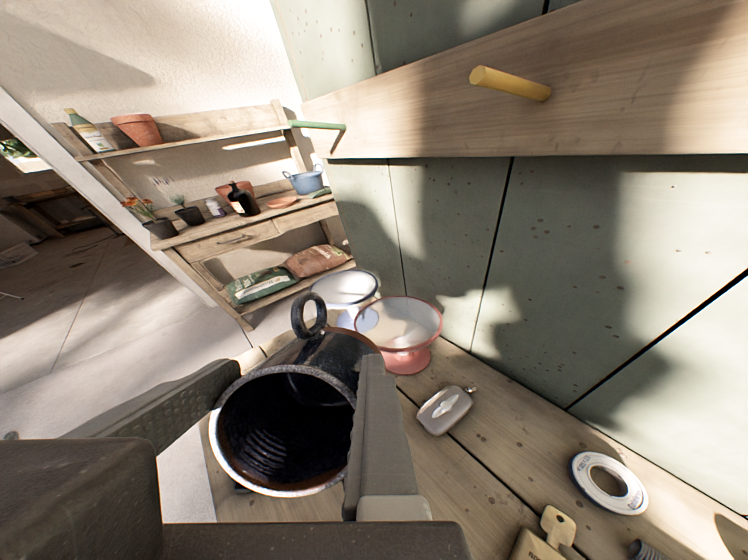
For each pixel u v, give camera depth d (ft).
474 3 0.445
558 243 0.596
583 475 0.753
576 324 0.696
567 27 0.343
